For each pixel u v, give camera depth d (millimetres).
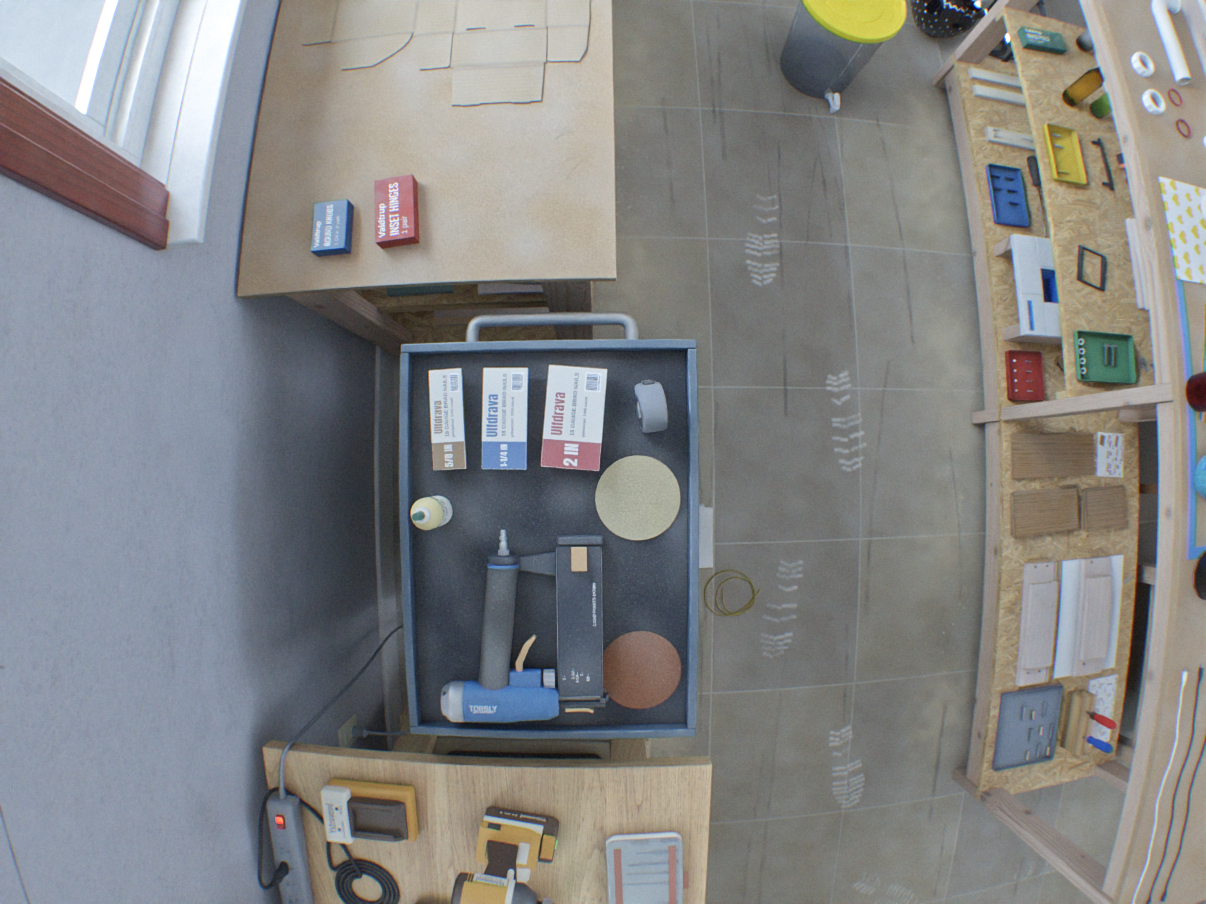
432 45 953
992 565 1688
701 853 928
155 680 723
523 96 951
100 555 639
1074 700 1577
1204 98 960
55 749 520
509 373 898
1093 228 1340
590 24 957
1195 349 947
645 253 1813
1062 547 1627
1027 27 1353
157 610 745
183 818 731
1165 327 1010
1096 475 1631
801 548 1796
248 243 949
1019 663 1611
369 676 1569
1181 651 934
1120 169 1344
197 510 858
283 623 1120
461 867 927
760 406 1804
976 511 1798
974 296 1812
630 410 924
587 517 921
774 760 1782
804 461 1801
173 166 740
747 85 1826
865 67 1829
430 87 954
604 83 954
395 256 948
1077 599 1621
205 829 778
